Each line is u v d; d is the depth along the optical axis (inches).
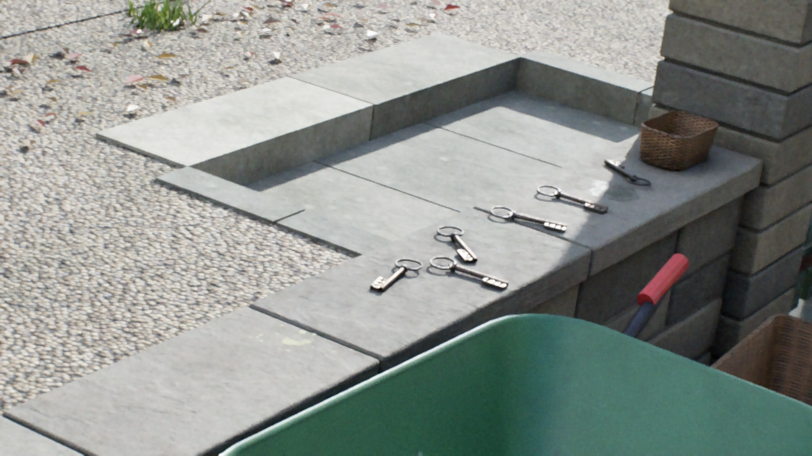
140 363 107.67
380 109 216.77
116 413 101.81
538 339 118.76
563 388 118.28
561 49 248.15
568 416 117.82
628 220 138.95
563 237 134.28
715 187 148.78
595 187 144.72
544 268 128.31
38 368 145.85
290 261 171.44
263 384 107.16
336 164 208.16
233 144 197.22
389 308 118.99
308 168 205.80
